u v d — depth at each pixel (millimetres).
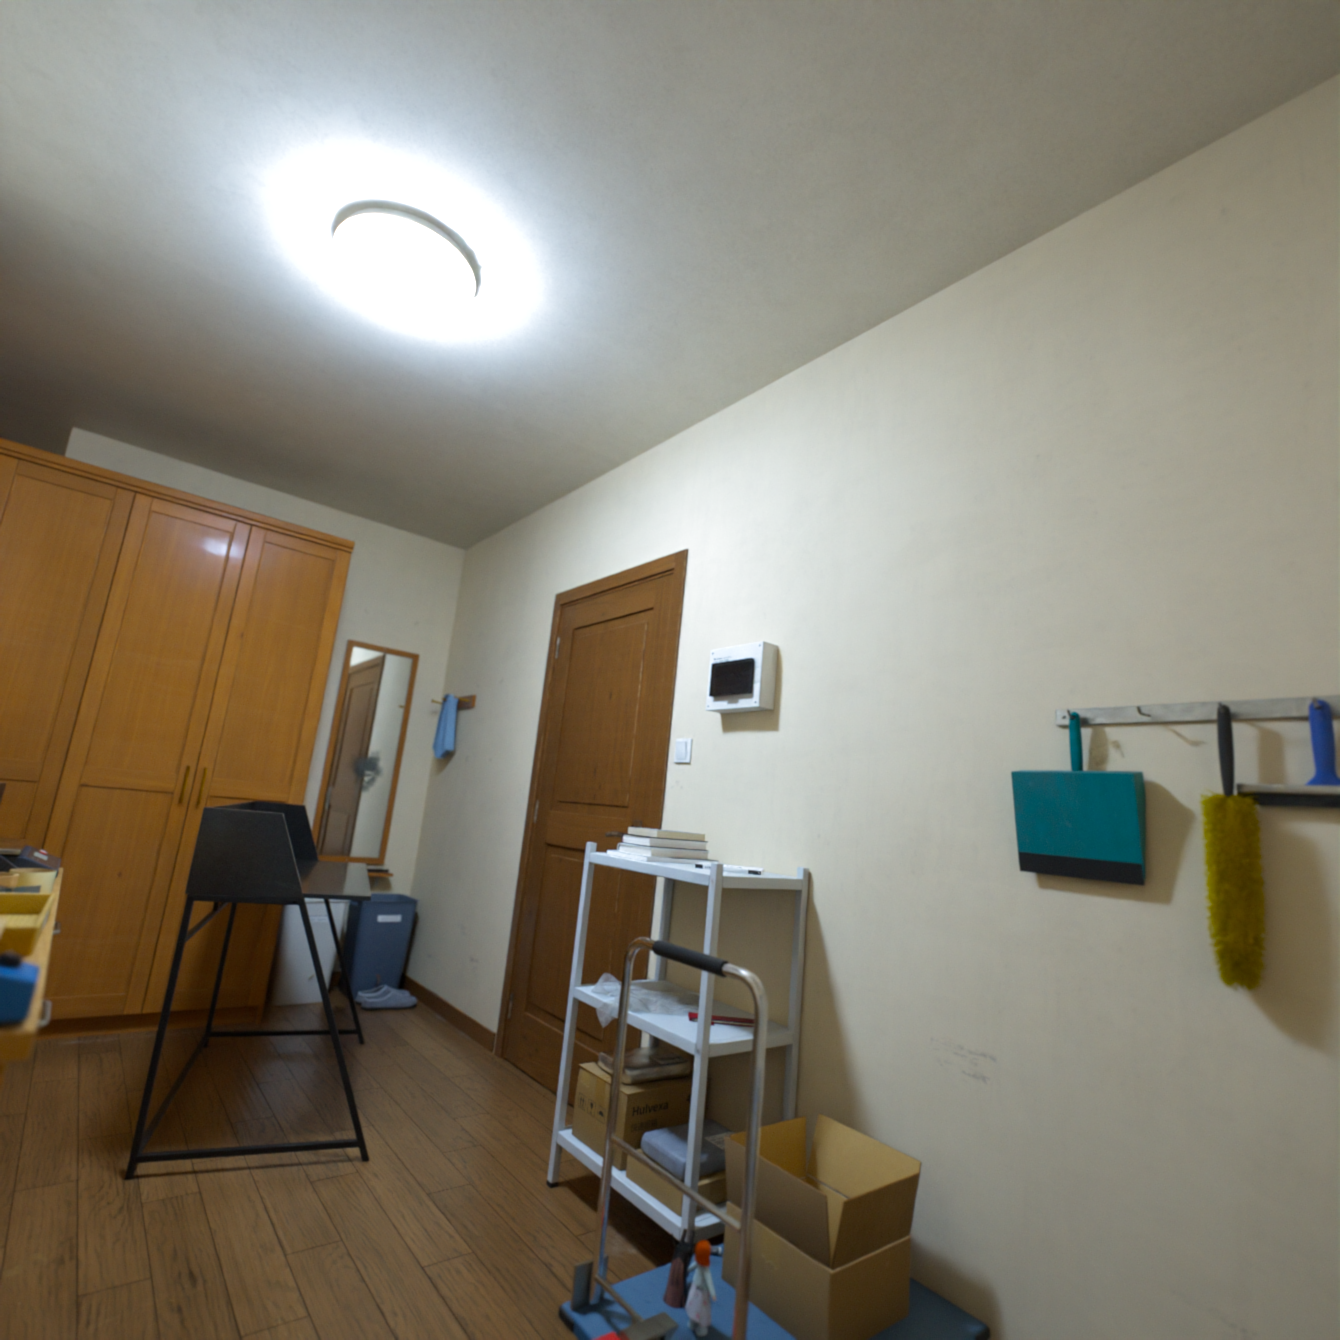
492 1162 2238
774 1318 1423
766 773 2278
